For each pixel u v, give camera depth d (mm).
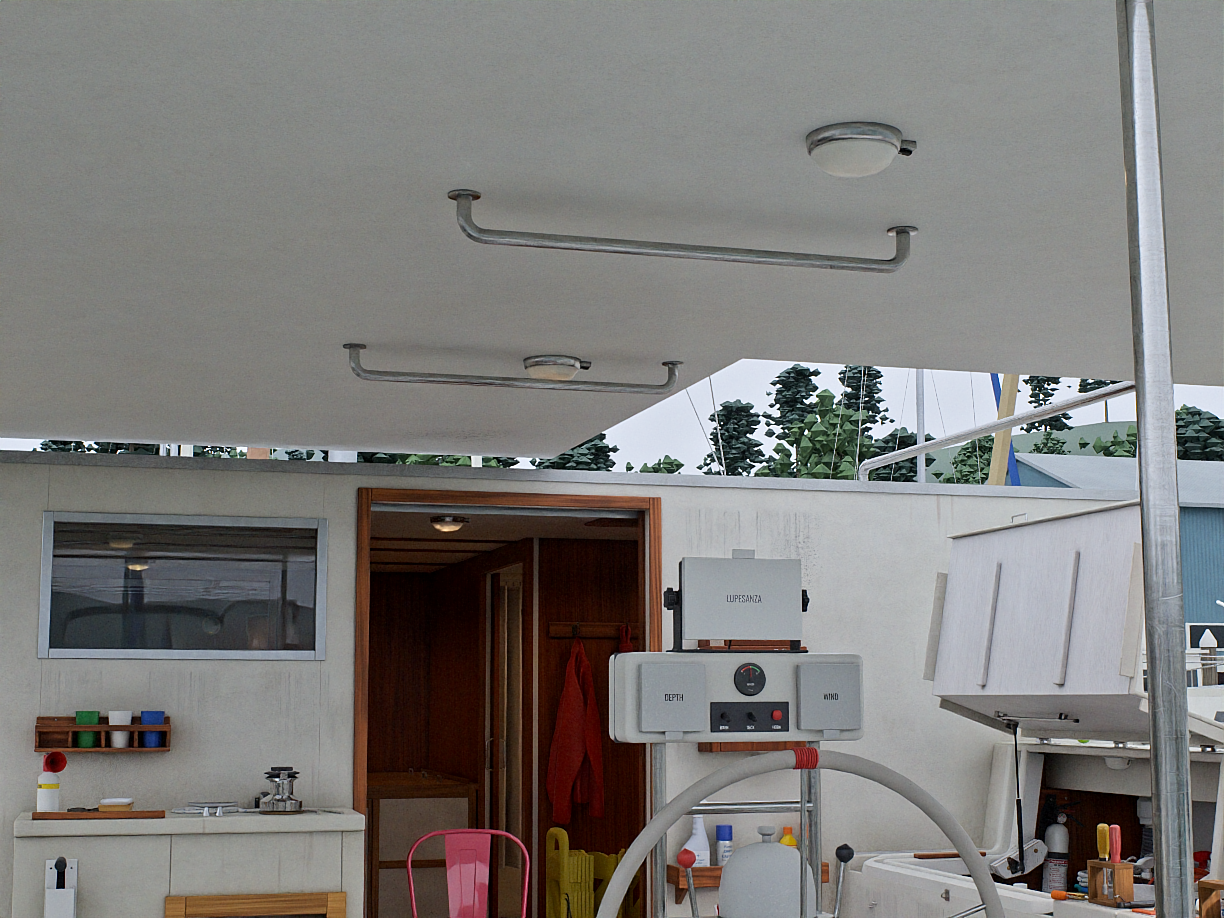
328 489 5808
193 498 5677
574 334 3947
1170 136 2532
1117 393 4829
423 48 2188
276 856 5235
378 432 5426
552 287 3488
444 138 2546
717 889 6011
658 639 6057
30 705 5447
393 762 10111
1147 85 1722
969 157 2638
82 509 5571
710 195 2842
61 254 3209
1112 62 2234
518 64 2245
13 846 5376
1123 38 1739
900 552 6379
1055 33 2136
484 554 8863
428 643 10262
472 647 9070
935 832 6274
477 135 2533
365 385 4596
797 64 2246
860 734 3118
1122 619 5071
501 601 9507
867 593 6320
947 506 6459
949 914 5310
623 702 3021
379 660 10166
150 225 3013
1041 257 3247
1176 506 1668
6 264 3281
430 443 5667
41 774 5177
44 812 5044
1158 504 1666
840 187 2797
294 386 4608
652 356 4207
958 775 6329
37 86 2314
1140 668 6606
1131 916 4375
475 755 8902
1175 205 2895
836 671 3097
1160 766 1636
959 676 5976
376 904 8586
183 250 3185
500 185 2784
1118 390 4817
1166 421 1676
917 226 3031
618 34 2143
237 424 5258
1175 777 1629
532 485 6012
